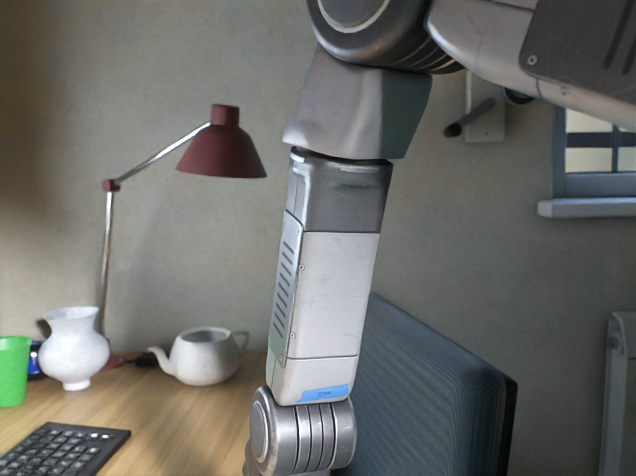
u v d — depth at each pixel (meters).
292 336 0.348
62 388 1.041
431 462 0.606
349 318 0.353
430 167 1.183
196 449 0.802
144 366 1.150
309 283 0.337
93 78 1.207
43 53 1.208
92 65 1.204
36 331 1.281
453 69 0.312
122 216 1.237
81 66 1.206
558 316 1.201
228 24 1.176
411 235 1.202
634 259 1.177
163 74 1.197
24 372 0.970
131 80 1.202
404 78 0.302
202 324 1.254
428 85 0.316
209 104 1.198
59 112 1.220
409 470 0.659
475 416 0.552
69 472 0.716
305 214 0.328
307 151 0.326
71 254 1.255
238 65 1.184
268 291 1.236
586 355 1.207
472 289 1.206
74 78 1.210
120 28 1.191
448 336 1.221
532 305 1.202
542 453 1.237
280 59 1.177
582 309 1.196
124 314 1.263
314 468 0.380
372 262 0.347
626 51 0.193
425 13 0.254
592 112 0.209
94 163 1.228
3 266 1.268
